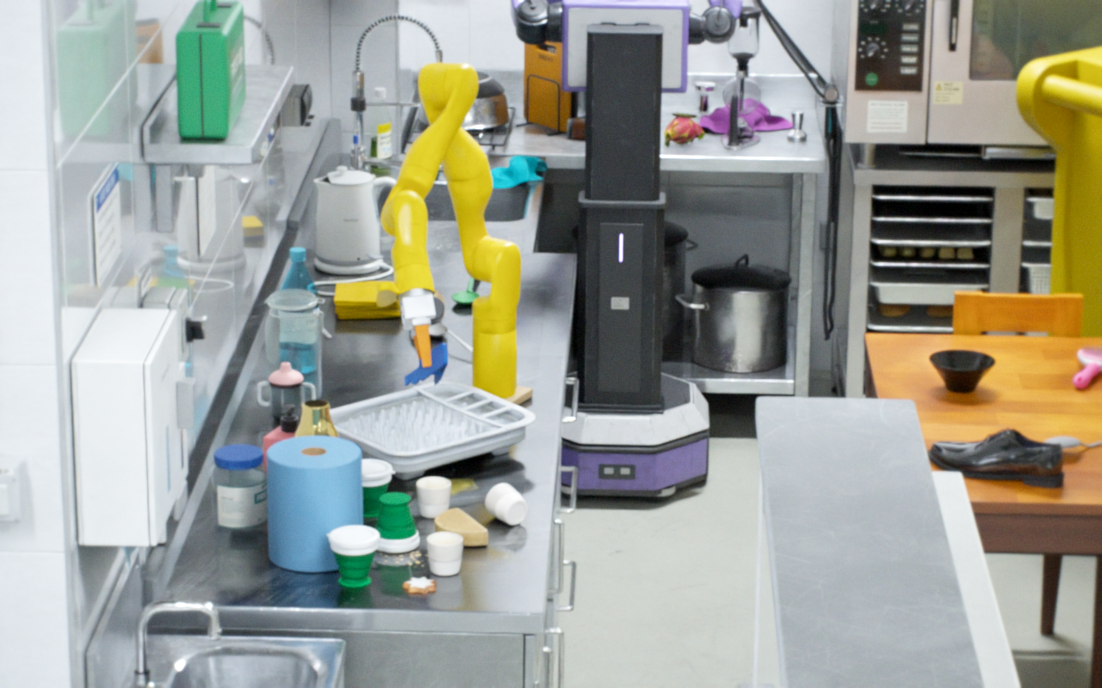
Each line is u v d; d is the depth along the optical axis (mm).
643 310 8069
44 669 4692
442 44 8954
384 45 8318
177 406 4850
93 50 4741
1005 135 8171
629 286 8047
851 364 8431
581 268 8053
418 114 8834
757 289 8610
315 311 6271
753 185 9055
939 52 8107
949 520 2393
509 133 8627
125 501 4653
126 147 5062
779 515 2251
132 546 4793
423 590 5329
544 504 5752
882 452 2383
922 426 6522
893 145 8516
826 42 8912
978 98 8142
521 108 8917
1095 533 6123
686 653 7260
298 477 5362
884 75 8129
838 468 2348
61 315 4514
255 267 6792
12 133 4426
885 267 8336
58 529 4618
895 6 8070
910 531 2223
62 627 4669
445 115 5914
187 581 5374
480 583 5378
